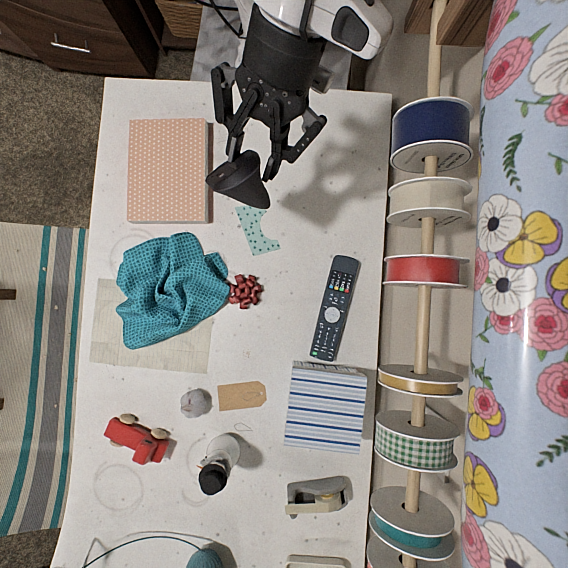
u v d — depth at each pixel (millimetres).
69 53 1320
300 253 675
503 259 182
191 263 640
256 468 660
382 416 330
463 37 240
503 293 181
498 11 203
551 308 168
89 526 657
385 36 274
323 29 272
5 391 1413
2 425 1408
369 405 665
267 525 657
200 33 889
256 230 676
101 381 666
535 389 169
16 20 1242
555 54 175
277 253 675
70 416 1409
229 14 891
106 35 1205
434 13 324
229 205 678
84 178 1449
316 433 574
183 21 1300
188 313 627
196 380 666
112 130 683
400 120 315
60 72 1465
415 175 568
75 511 658
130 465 661
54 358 1418
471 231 380
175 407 664
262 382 666
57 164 1451
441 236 456
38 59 1466
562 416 165
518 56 185
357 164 681
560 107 172
